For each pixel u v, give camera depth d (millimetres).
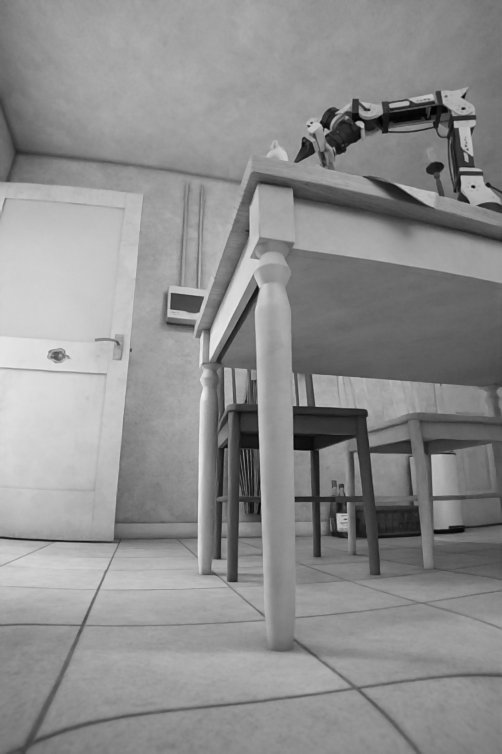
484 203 902
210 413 1237
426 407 2914
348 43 2060
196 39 2045
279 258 679
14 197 2390
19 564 1147
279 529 553
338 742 307
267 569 547
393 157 2836
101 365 2204
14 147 2681
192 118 2550
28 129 2557
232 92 2368
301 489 2523
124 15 1946
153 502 2298
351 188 731
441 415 1271
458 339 1105
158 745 303
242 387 2626
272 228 685
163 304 2664
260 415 611
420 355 1226
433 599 757
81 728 328
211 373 1278
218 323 1152
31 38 2060
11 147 2625
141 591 884
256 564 1309
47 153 2770
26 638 522
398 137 2660
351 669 439
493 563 1126
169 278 2729
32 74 2212
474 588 821
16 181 2671
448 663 445
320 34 2019
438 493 2418
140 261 2715
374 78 2246
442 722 342
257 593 879
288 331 645
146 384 2484
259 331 647
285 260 745
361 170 2970
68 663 449
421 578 991
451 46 2089
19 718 352
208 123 2590
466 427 1314
